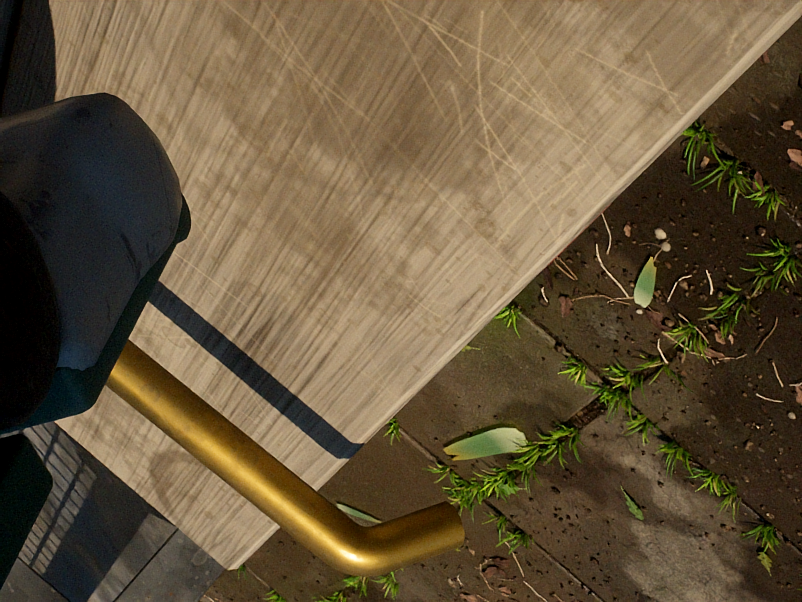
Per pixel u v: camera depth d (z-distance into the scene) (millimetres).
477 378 2116
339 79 364
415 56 342
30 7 425
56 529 1035
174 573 781
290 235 427
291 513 456
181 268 479
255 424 526
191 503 613
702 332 1767
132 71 416
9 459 89
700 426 1886
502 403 2122
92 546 998
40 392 91
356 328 440
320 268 429
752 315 1682
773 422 1795
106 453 632
